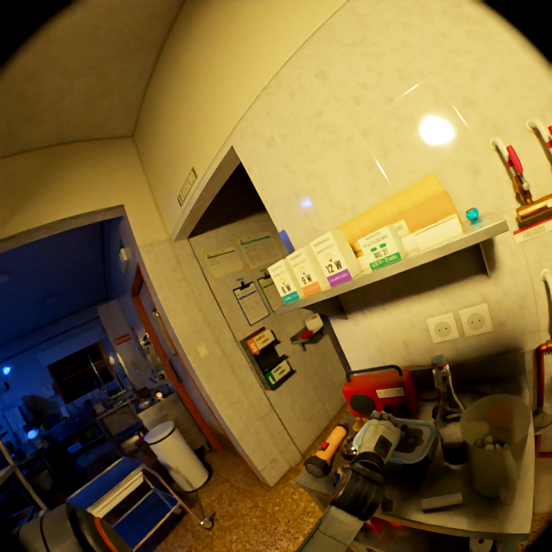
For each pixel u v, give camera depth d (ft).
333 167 2.038
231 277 5.978
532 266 1.125
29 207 3.098
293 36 1.579
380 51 1.220
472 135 1.122
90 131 3.977
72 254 8.542
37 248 6.368
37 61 1.498
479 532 0.546
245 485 5.198
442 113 1.197
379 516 1.074
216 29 2.054
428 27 0.853
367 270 1.608
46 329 13.463
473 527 0.596
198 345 4.935
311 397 6.477
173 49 2.769
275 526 3.508
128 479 3.215
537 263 1.088
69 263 9.004
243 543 3.220
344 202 2.113
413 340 2.095
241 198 6.990
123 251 5.757
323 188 2.204
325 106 1.801
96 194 4.194
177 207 4.416
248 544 3.168
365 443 1.224
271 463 5.051
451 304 1.723
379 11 0.986
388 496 1.156
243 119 2.497
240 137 2.649
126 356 10.760
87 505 2.398
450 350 1.837
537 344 1.199
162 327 6.811
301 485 1.671
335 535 0.729
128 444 9.441
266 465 4.953
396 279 2.032
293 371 5.989
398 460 1.206
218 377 4.997
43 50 1.396
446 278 1.692
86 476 7.765
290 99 1.989
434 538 1.184
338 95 1.669
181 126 3.410
